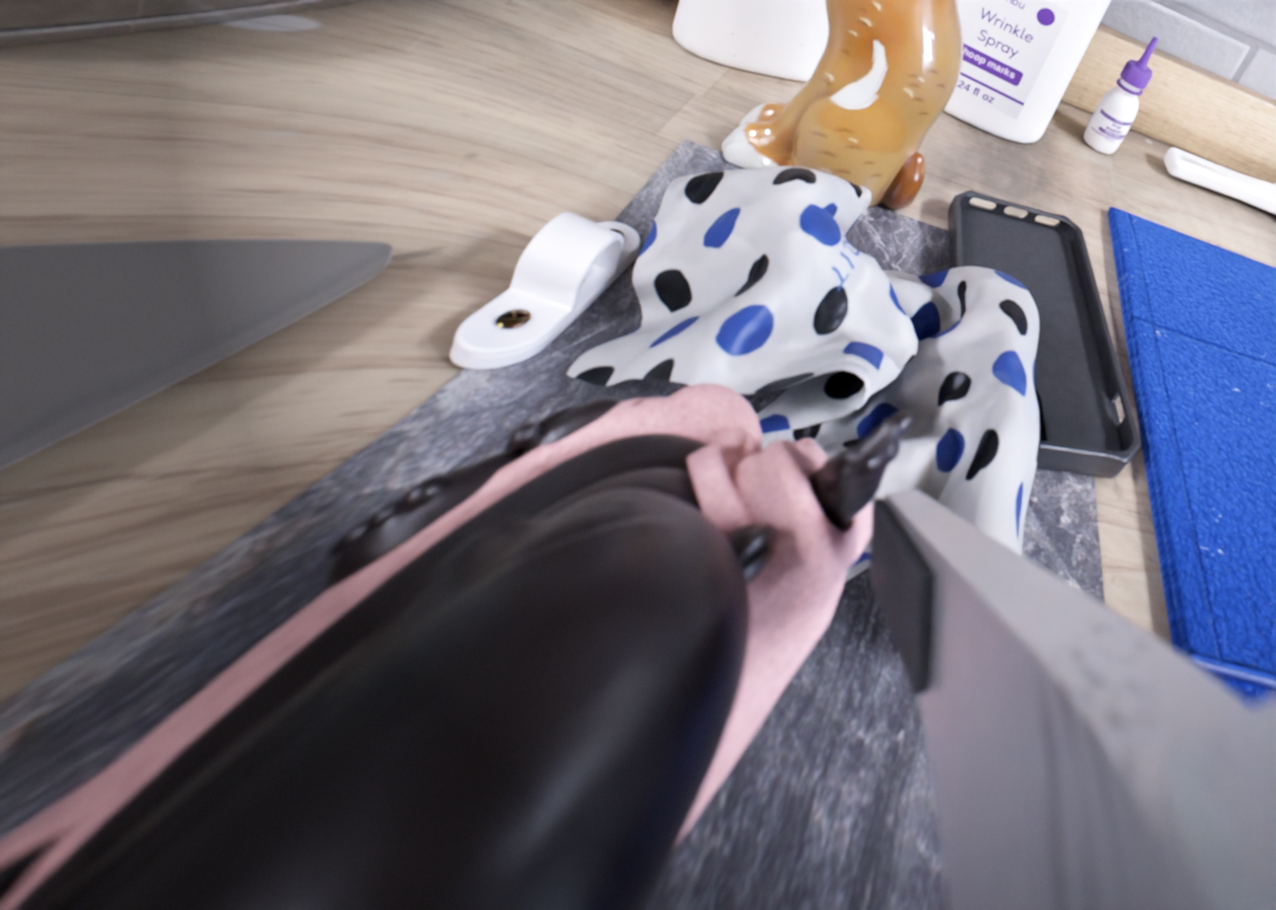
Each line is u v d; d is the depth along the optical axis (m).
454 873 0.074
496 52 0.331
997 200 0.391
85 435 0.198
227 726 0.112
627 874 0.081
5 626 0.179
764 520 0.114
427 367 0.212
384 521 0.125
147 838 0.084
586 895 0.078
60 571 0.183
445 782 0.075
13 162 0.245
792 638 0.112
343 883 0.073
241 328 0.204
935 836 0.177
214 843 0.077
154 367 0.197
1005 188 0.435
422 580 0.093
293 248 0.219
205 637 0.176
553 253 0.227
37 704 0.172
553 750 0.077
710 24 0.399
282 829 0.076
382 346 0.214
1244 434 0.329
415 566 0.118
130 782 0.117
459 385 0.209
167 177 0.245
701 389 0.147
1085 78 0.581
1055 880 0.056
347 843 0.074
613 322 0.241
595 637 0.081
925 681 0.087
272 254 0.217
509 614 0.082
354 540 0.125
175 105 0.266
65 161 0.247
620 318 0.244
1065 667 0.061
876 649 0.194
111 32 0.284
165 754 0.117
